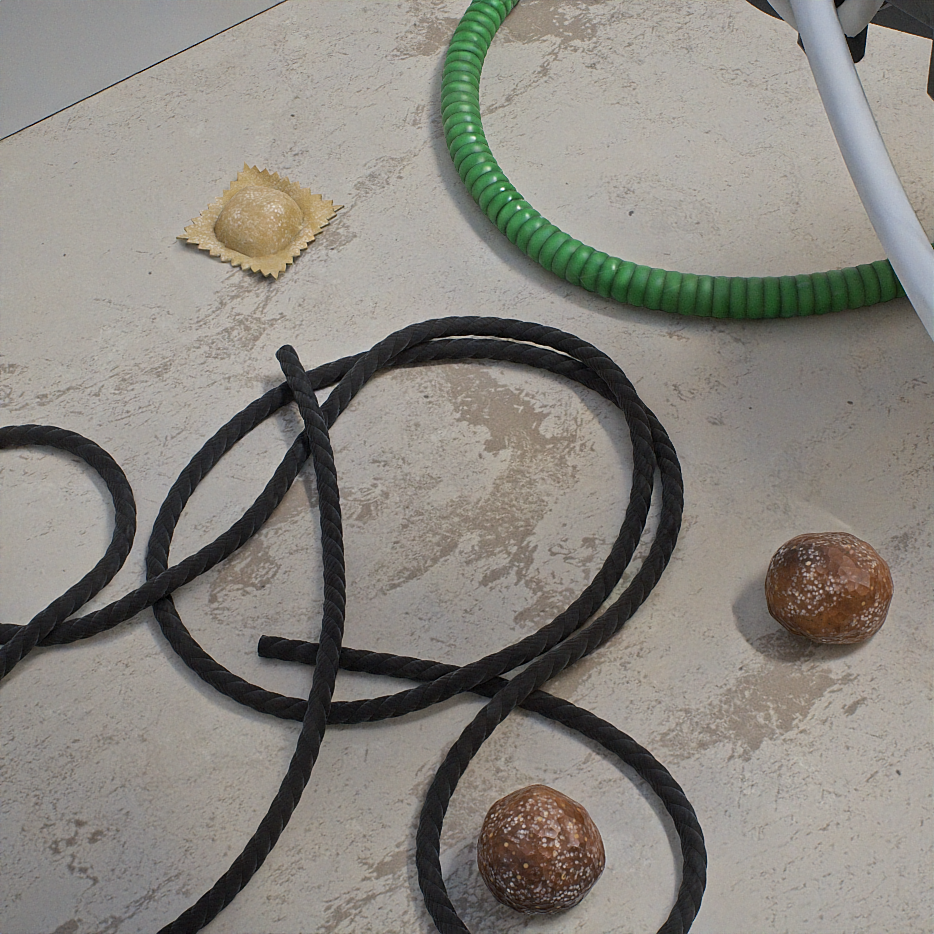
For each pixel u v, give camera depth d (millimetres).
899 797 674
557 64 894
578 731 694
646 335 798
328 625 706
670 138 863
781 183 845
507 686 688
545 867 635
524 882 635
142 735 700
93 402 790
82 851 675
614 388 765
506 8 902
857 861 661
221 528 751
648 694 701
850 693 698
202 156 869
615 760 687
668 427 771
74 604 718
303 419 764
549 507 751
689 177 849
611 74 888
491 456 766
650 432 758
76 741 700
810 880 657
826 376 782
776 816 672
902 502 745
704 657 709
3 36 844
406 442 772
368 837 673
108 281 828
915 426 766
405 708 690
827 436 765
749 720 694
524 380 787
